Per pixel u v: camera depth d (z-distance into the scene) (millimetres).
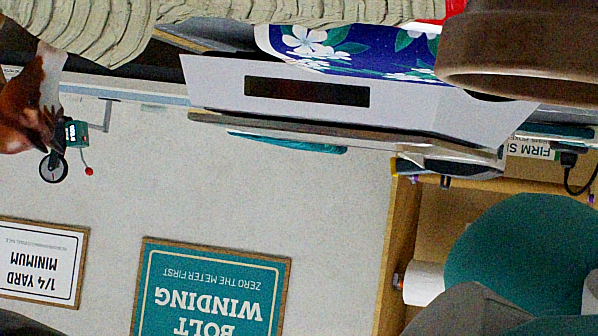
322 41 1354
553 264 153
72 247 5164
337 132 1742
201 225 5028
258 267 4941
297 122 1856
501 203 164
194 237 5034
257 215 4966
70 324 5162
